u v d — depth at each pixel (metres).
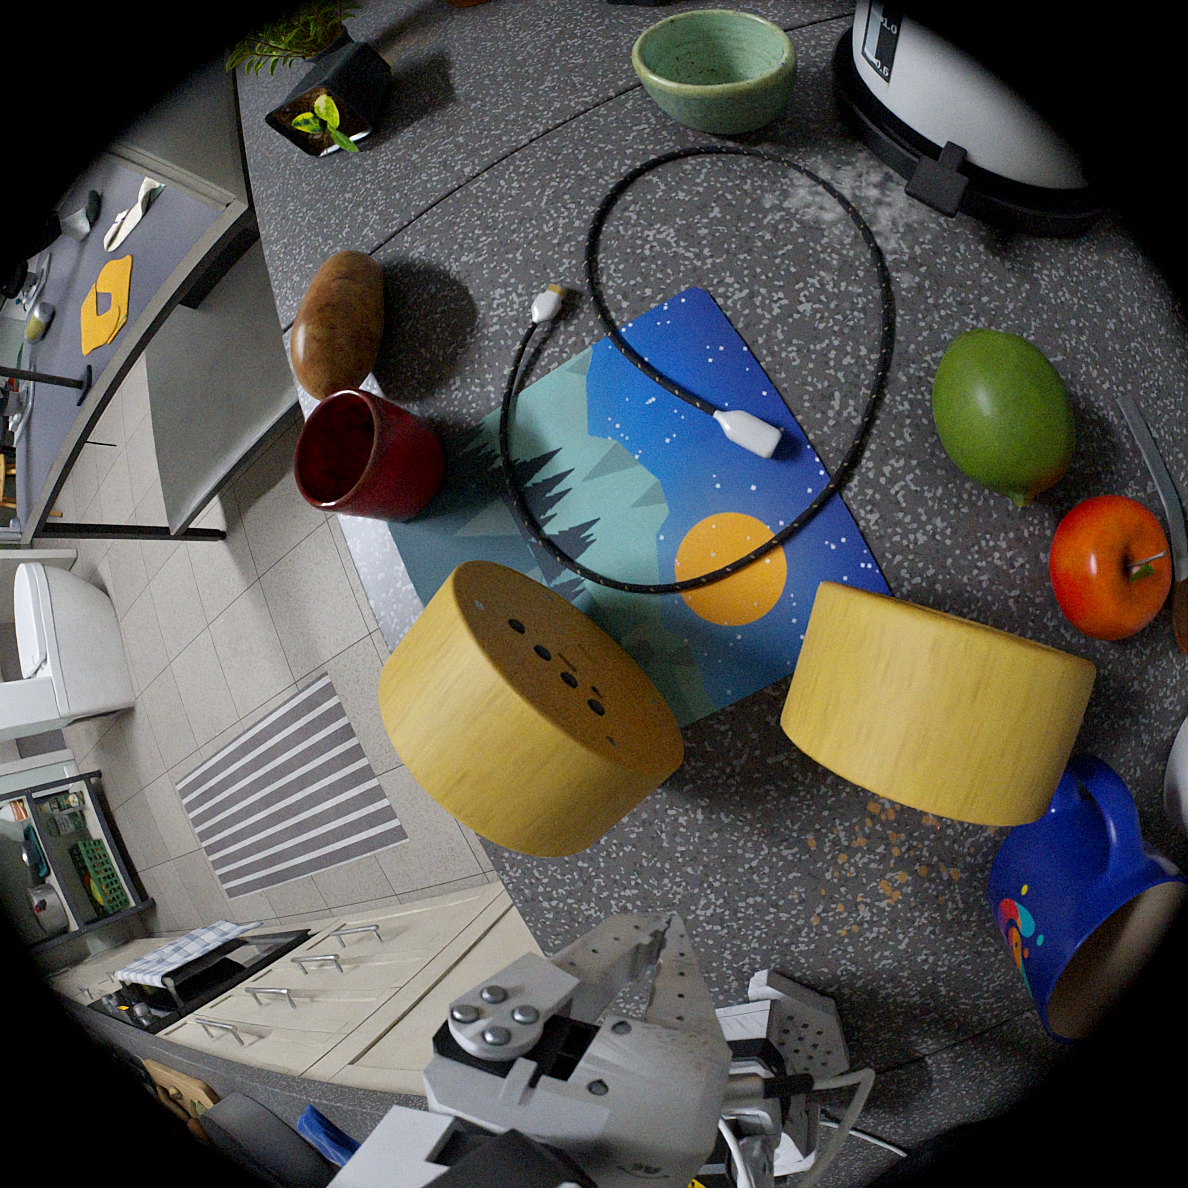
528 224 0.279
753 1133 0.150
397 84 0.309
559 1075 0.106
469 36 0.288
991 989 0.214
